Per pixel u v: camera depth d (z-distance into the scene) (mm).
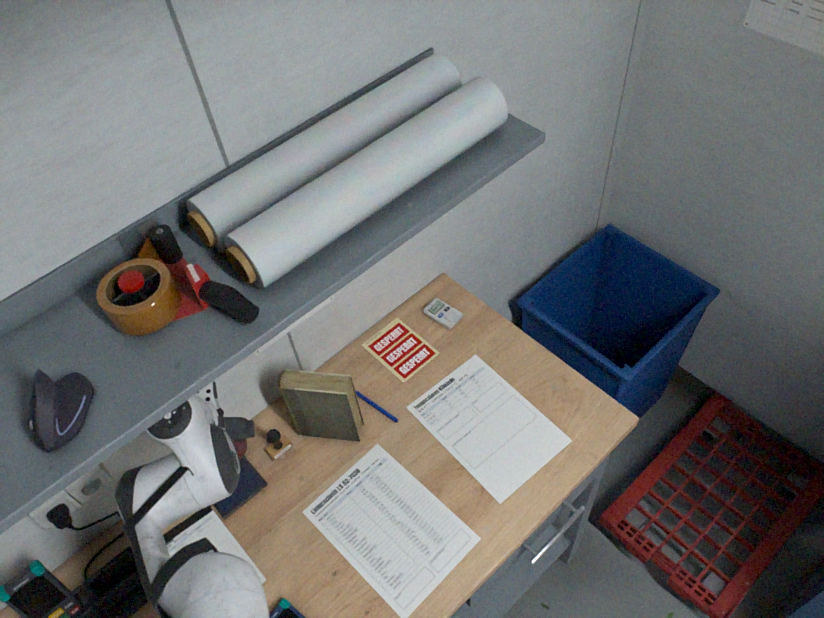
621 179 2164
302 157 1051
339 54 1135
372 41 1168
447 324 1643
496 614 1936
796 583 2104
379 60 1204
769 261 1920
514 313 2241
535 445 1449
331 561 1333
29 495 829
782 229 1827
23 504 823
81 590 1276
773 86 1618
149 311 933
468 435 1475
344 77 1170
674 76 1804
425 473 1430
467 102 1097
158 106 964
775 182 1762
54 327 989
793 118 1627
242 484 1435
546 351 1593
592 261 2267
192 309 987
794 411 2185
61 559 1368
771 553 2015
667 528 2083
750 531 2210
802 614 1644
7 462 859
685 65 1761
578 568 2180
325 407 1387
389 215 1078
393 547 1340
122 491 1003
